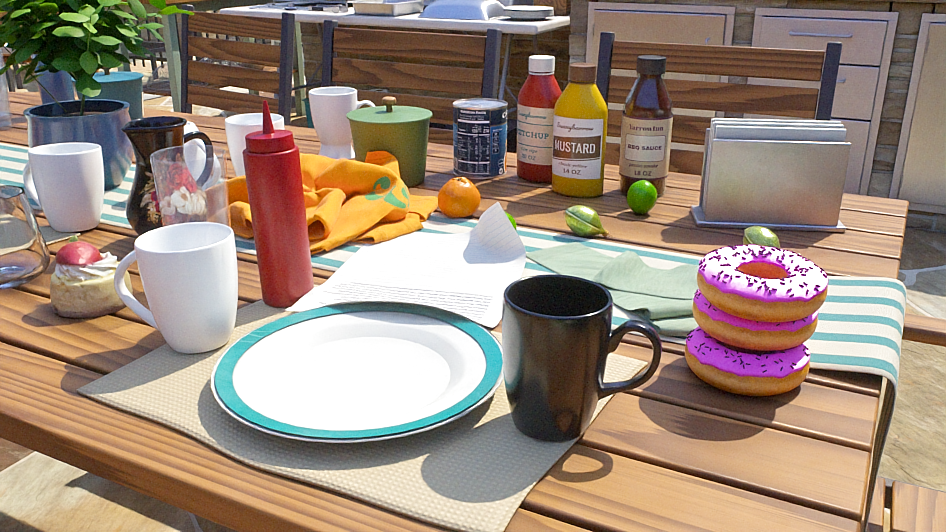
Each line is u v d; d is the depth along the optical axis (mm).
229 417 676
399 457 625
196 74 2656
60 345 803
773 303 665
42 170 1057
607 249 1041
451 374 733
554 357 600
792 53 1733
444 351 768
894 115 3296
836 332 812
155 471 616
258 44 2461
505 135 1350
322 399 697
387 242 1066
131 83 1626
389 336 802
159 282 737
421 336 793
